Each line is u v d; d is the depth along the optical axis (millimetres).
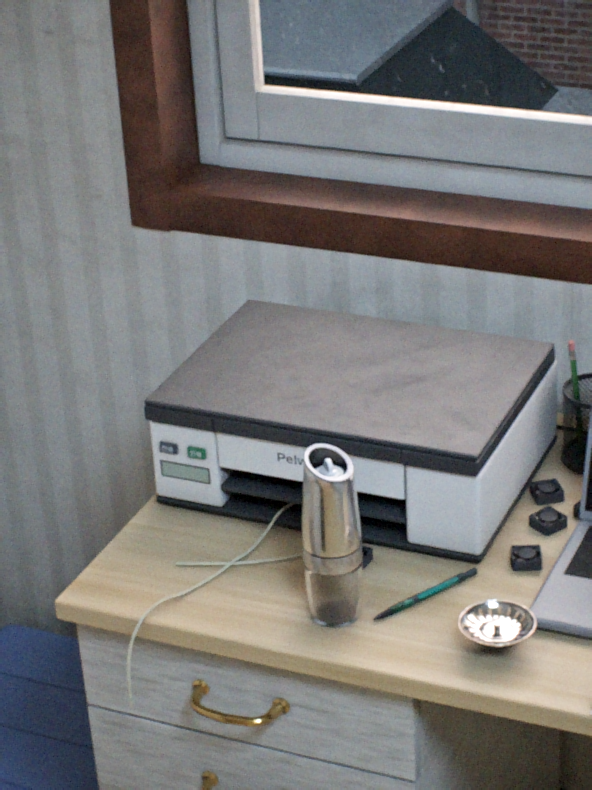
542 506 2183
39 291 2670
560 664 1915
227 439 2141
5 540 2929
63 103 2505
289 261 2475
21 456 2832
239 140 2556
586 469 2112
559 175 2387
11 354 2746
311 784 2064
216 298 2550
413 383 2157
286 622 2007
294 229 2440
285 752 2060
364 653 1951
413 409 2103
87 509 2827
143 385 2672
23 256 2653
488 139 2399
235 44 2483
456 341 2244
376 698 1967
